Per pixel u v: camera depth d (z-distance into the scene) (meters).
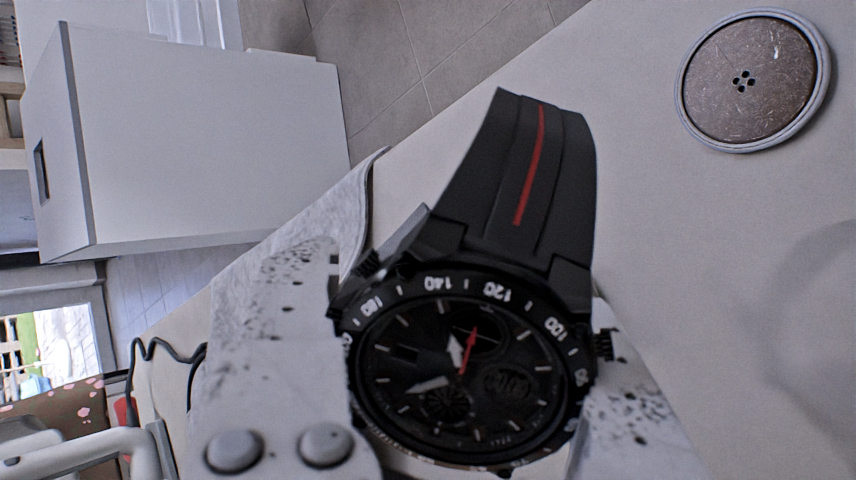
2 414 1.183
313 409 0.069
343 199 0.401
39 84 1.681
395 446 0.109
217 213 1.636
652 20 0.231
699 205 0.224
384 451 0.398
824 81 0.187
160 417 0.787
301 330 0.098
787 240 0.202
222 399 0.070
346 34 1.914
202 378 0.565
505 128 0.099
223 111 1.678
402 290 0.091
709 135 0.215
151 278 3.775
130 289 4.173
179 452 0.739
